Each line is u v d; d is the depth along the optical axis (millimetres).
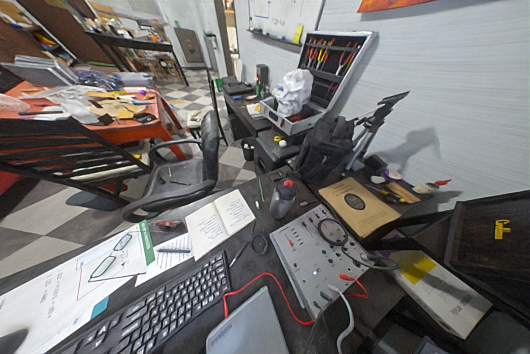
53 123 767
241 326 373
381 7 651
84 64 3990
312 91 998
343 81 790
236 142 2160
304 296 384
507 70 521
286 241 469
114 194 1267
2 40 2578
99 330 399
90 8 3610
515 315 408
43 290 471
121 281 465
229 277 454
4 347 405
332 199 647
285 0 1079
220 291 429
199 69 4858
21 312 450
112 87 1501
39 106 1147
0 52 2456
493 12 520
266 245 514
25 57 1387
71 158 923
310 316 385
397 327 870
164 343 383
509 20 508
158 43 3094
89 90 1308
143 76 1586
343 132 548
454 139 613
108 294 450
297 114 953
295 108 966
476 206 529
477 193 628
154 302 417
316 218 527
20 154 841
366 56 745
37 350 409
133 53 4130
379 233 803
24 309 452
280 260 492
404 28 637
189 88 3669
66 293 461
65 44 3799
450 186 666
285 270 469
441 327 612
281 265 483
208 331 396
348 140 518
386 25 673
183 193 752
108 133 1088
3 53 2478
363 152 824
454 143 616
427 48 604
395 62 670
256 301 399
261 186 709
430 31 594
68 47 3830
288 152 918
